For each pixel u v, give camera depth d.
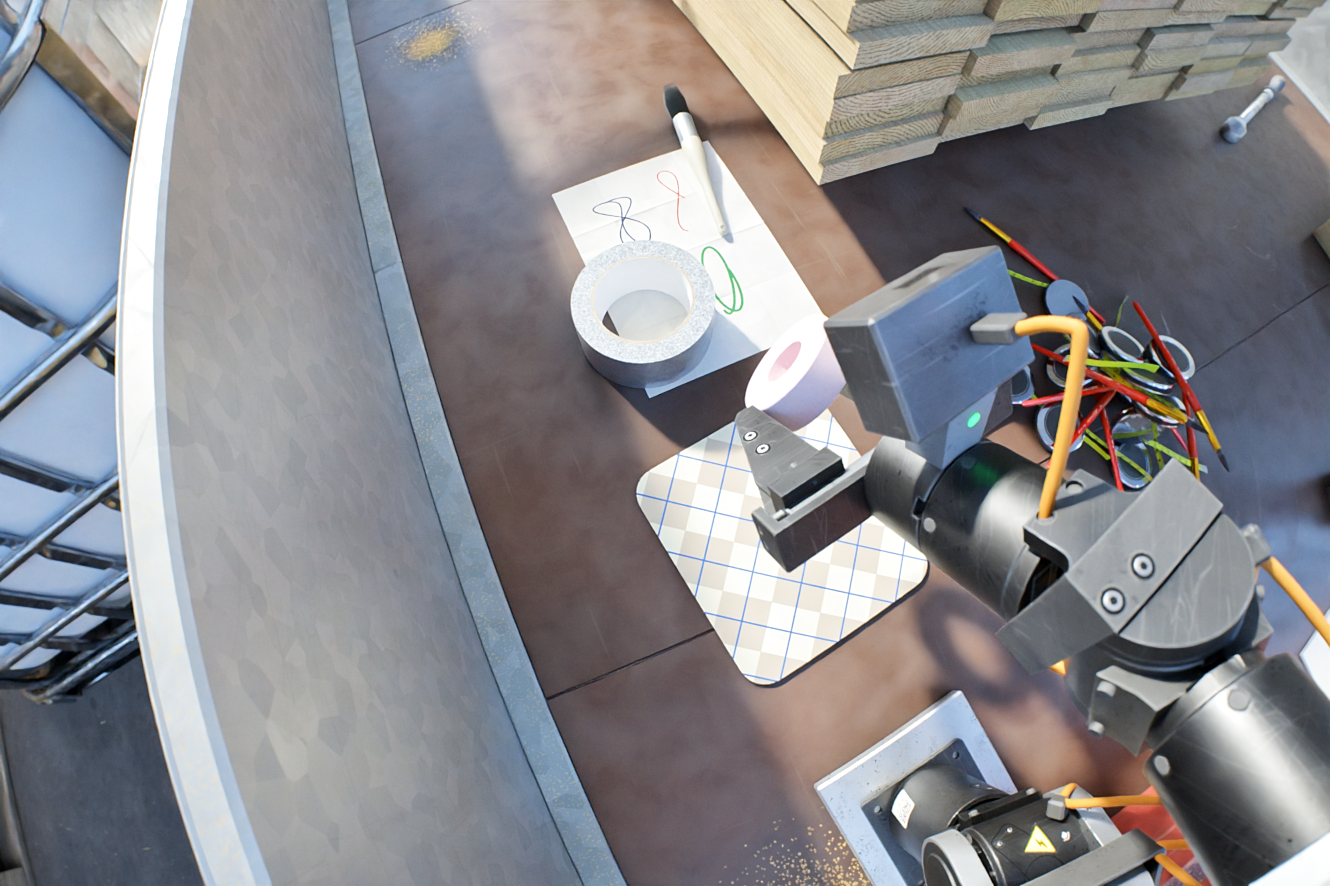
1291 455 0.463
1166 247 0.536
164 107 0.220
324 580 0.246
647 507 0.458
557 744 0.407
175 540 0.159
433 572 0.396
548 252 0.531
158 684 0.144
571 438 0.479
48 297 0.397
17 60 0.265
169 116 0.219
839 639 0.427
